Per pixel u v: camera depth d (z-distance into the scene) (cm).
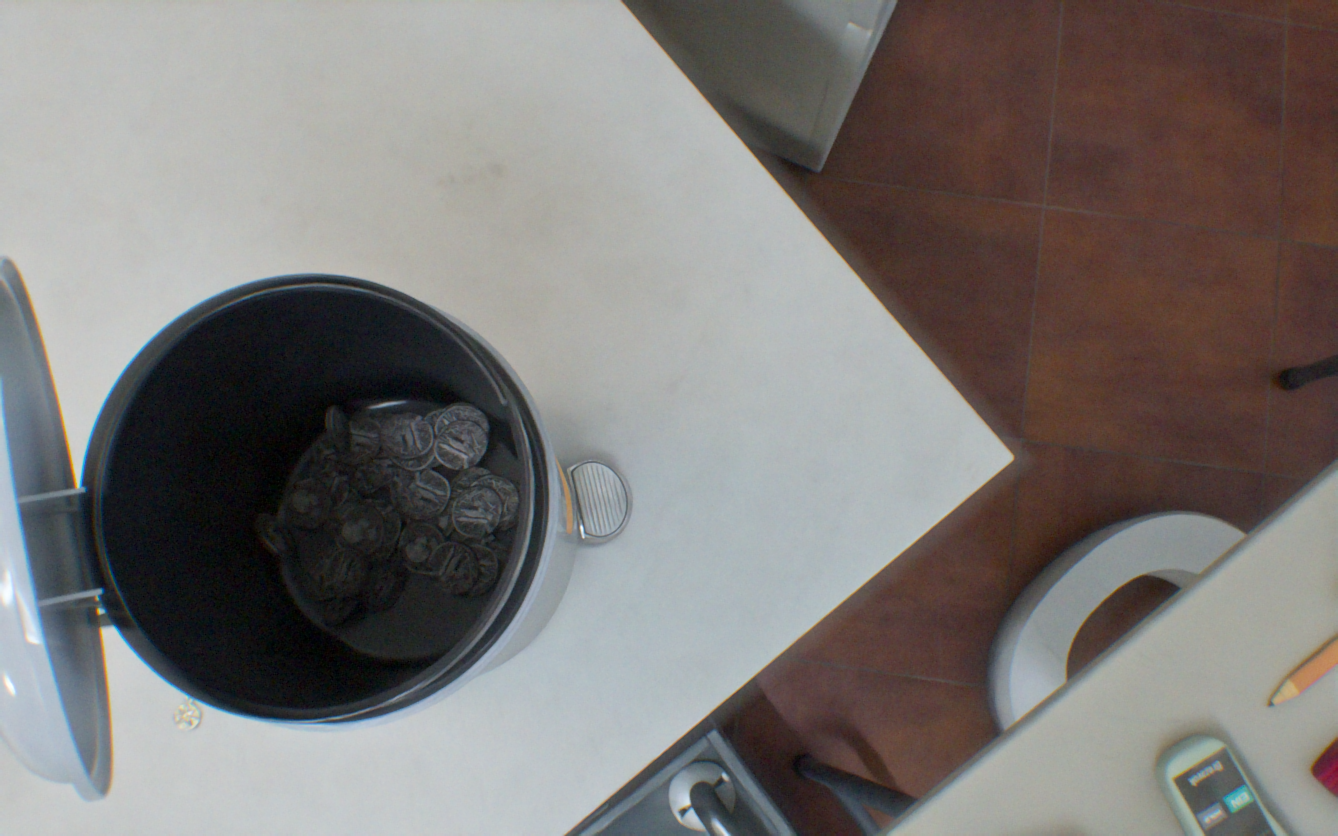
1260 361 153.8
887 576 149.7
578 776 67.4
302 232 71.8
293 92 73.0
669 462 69.9
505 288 71.3
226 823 66.9
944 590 149.5
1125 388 153.2
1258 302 154.9
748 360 70.8
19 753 33.7
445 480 60.0
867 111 158.4
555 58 73.4
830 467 69.9
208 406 50.1
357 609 60.4
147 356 44.1
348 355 54.0
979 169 157.3
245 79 73.1
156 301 71.1
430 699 45.6
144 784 67.2
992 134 158.0
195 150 72.5
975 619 149.0
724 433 70.2
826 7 118.4
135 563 45.5
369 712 46.3
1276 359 153.9
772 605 68.8
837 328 71.1
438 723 67.7
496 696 68.0
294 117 72.8
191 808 67.0
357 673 55.8
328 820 67.0
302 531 61.0
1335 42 160.2
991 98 158.7
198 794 67.1
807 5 119.5
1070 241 156.0
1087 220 156.4
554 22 73.7
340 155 72.5
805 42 126.6
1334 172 157.5
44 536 44.9
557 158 72.5
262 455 57.8
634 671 68.2
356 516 59.6
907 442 70.1
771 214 72.1
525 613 46.4
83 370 70.5
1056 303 154.8
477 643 50.0
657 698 68.0
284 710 42.5
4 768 67.2
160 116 72.8
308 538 60.9
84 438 70.0
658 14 134.8
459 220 71.9
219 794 67.1
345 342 52.0
